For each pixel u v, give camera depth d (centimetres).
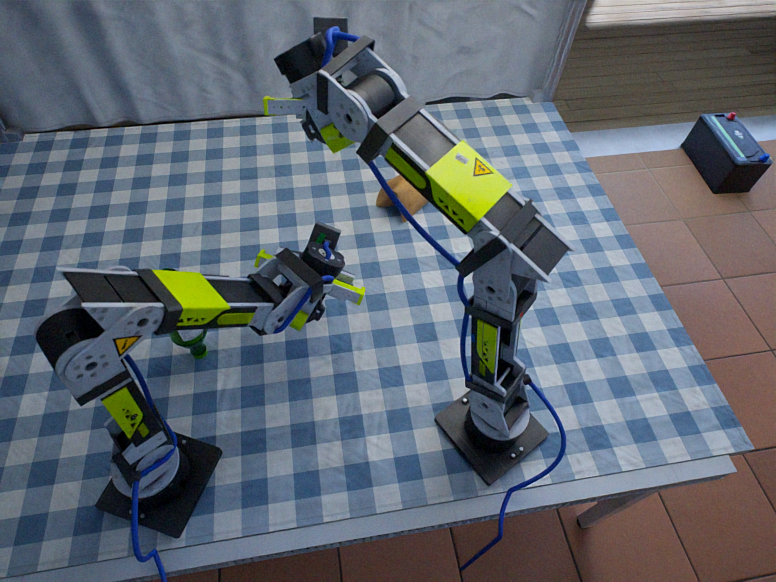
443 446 86.9
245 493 81.5
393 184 115.5
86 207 116.2
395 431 88.2
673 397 93.6
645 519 152.1
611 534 149.4
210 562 76.0
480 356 68.8
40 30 112.5
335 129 59.1
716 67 297.7
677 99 277.3
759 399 175.9
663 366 97.2
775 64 301.0
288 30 121.4
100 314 47.7
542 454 86.7
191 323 57.0
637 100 275.6
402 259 110.3
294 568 141.7
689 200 231.9
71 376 49.6
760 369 182.7
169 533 76.5
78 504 79.8
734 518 153.0
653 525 151.2
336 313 101.8
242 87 131.4
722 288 203.3
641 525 151.1
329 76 52.8
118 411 58.0
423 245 112.8
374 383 93.3
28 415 87.8
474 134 135.8
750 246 216.8
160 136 131.3
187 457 83.0
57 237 110.8
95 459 83.9
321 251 73.8
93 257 108.0
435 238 114.1
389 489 82.6
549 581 141.9
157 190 120.0
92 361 50.2
